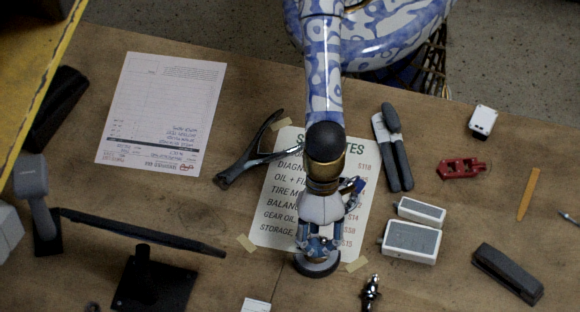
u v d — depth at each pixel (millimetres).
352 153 2903
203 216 2843
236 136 2936
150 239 2547
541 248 2773
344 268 2771
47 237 2814
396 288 2744
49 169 2915
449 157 2888
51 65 819
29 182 2679
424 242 2760
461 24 4231
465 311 2712
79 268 2795
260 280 2765
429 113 2944
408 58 3541
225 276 2773
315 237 2723
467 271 2755
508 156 2884
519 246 2778
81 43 3076
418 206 2801
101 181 2895
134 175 2899
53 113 2921
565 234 2787
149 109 2979
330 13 2553
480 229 2801
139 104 2986
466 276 2750
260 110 2966
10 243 2801
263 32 4246
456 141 2907
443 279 2749
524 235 2790
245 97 2984
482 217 2815
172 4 4315
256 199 2858
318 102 2533
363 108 2958
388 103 2897
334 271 2768
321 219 2603
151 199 2868
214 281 2768
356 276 2761
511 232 2795
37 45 824
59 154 2933
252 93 2989
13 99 806
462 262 2766
